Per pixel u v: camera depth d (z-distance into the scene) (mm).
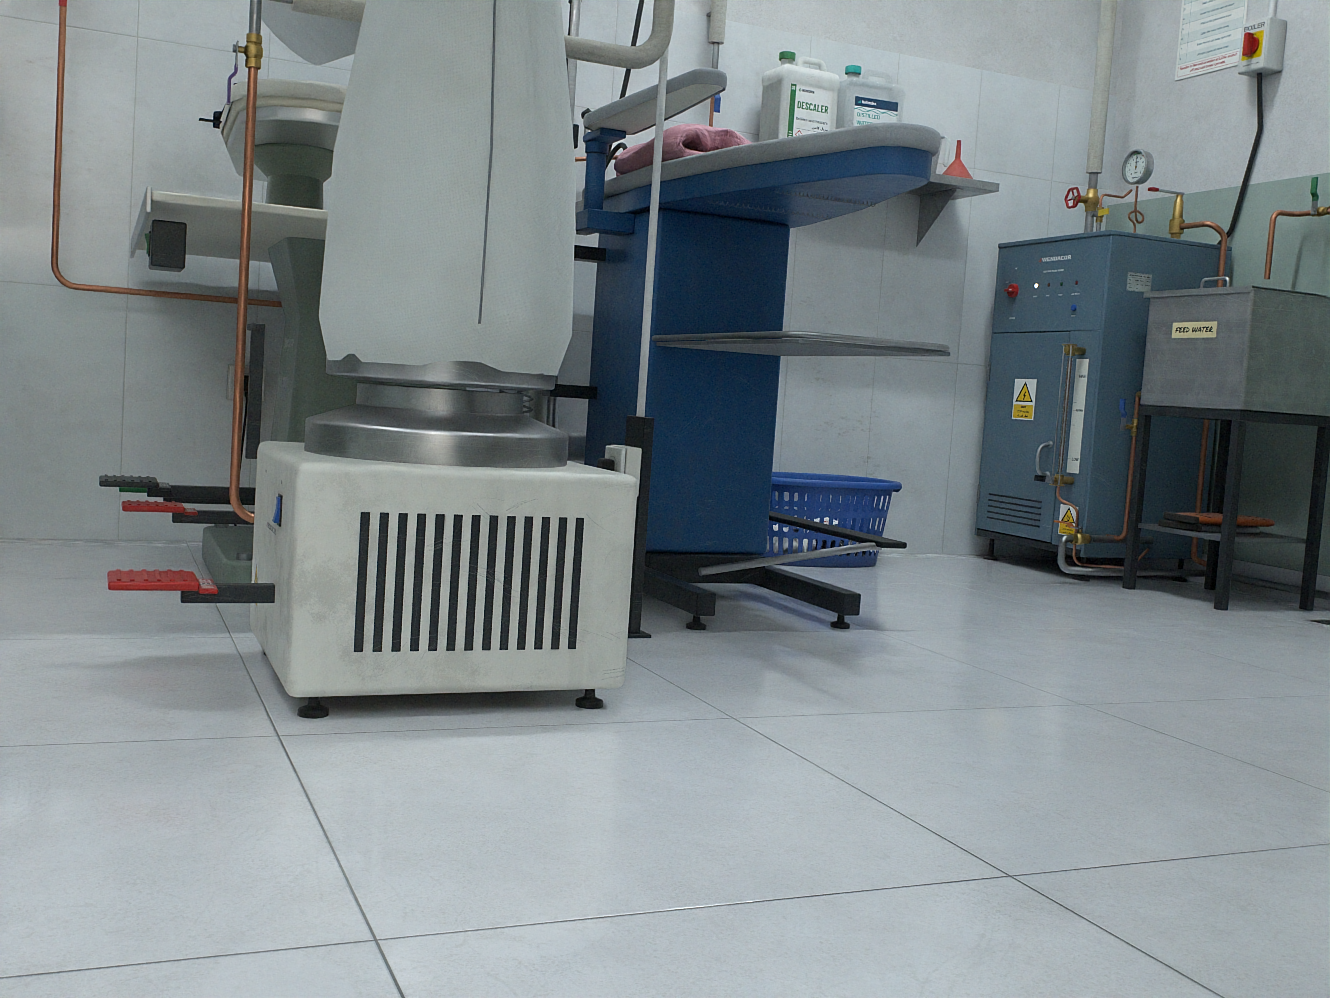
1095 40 4241
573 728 1739
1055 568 3999
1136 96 4205
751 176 2478
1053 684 2243
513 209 1754
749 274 2889
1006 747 1794
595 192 2889
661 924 1117
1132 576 3606
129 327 3194
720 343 2526
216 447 3298
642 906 1153
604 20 3588
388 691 1717
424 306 1734
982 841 1391
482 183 1732
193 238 2766
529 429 1850
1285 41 3680
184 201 2167
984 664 2381
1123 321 3671
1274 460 3666
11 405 3110
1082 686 2243
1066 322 3786
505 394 1876
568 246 1857
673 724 1796
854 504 3908
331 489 1662
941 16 4010
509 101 1744
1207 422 3770
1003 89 4112
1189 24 4005
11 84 3048
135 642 2083
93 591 2506
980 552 4241
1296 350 3327
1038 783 1627
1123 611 3177
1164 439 3769
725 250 2861
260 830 1277
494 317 1761
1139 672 2405
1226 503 3304
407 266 1728
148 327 3211
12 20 3037
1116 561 4205
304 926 1064
